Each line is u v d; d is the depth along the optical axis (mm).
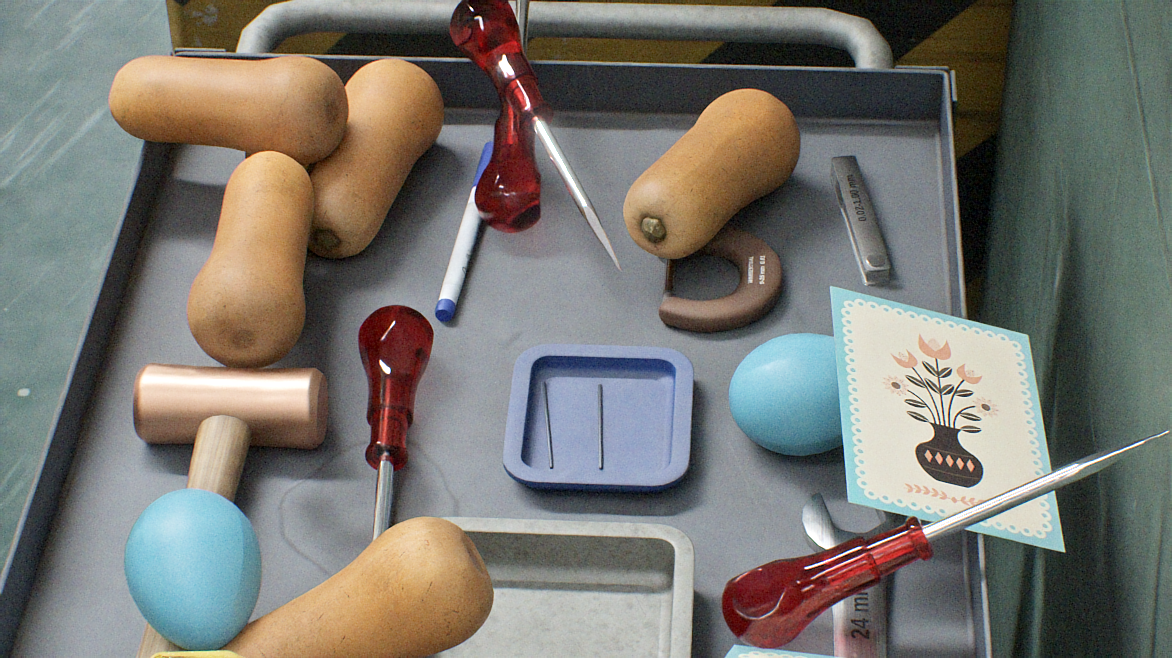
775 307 1321
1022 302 1688
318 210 1325
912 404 1196
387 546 1070
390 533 1076
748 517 1204
